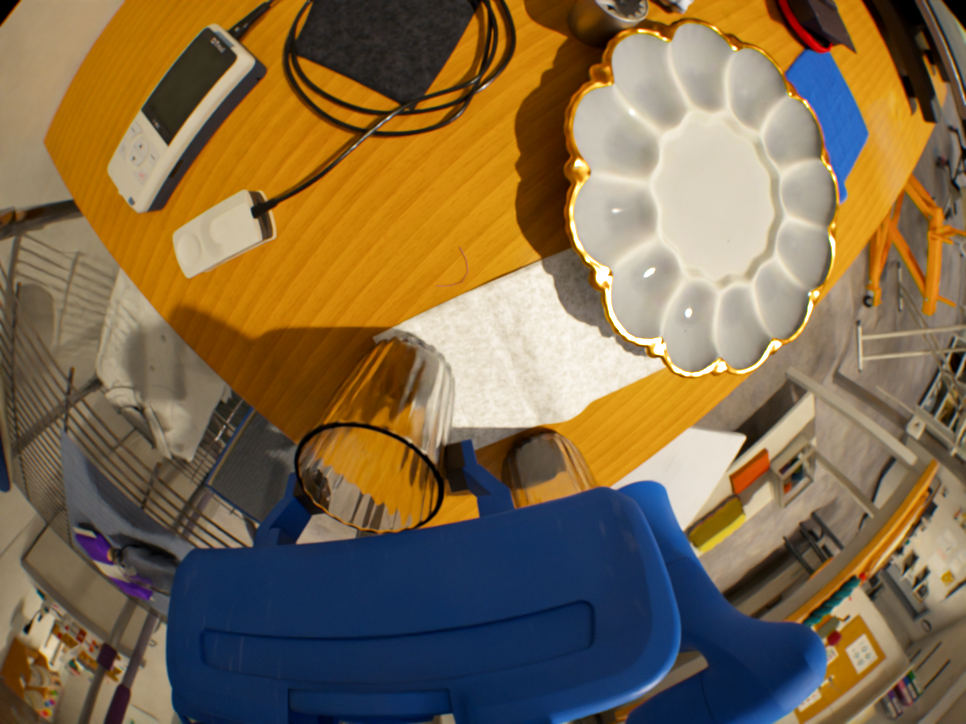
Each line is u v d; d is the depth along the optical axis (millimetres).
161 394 418
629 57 129
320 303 199
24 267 150
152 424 448
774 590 1937
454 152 169
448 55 140
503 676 73
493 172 176
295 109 145
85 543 190
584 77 151
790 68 130
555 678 68
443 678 76
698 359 210
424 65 142
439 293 205
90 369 436
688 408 262
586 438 263
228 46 96
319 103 146
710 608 285
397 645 85
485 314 212
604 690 60
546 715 57
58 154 98
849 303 1121
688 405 260
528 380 231
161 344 388
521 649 81
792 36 113
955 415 1191
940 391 1512
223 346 203
